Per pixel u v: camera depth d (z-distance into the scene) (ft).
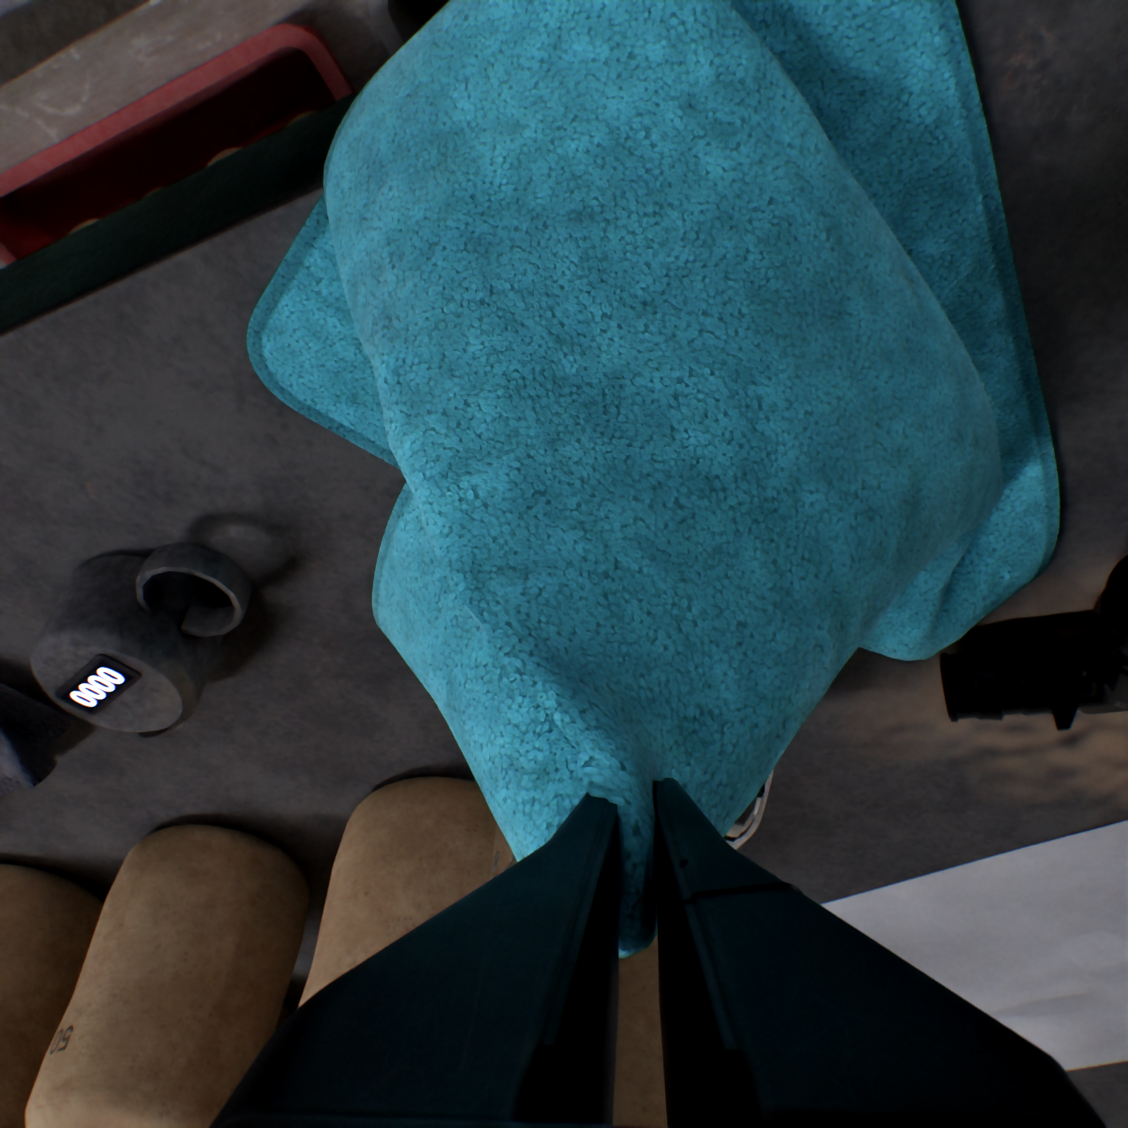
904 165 0.660
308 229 0.728
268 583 1.016
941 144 0.649
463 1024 0.247
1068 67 0.618
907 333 0.599
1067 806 1.177
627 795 0.425
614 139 0.574
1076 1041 1.643
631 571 0.494
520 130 0.587
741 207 0.563
